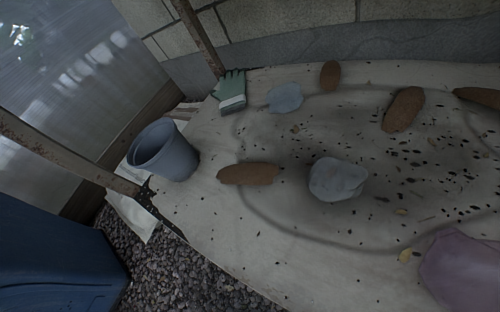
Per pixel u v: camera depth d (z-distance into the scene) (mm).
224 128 411
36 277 252
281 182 273
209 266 420
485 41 233
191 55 685
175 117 734
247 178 280
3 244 246
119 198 561
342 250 187
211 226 273
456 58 284
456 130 199
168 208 330
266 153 319
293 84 411
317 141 292
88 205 698
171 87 982
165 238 520
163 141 376
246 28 492
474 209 140
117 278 422
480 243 123
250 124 384
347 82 346
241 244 238
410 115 234
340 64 389
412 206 180
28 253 269
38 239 326
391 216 186
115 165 786
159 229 547
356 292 156
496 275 109
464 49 261
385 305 136
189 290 395
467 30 236
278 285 191
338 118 302
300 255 202
